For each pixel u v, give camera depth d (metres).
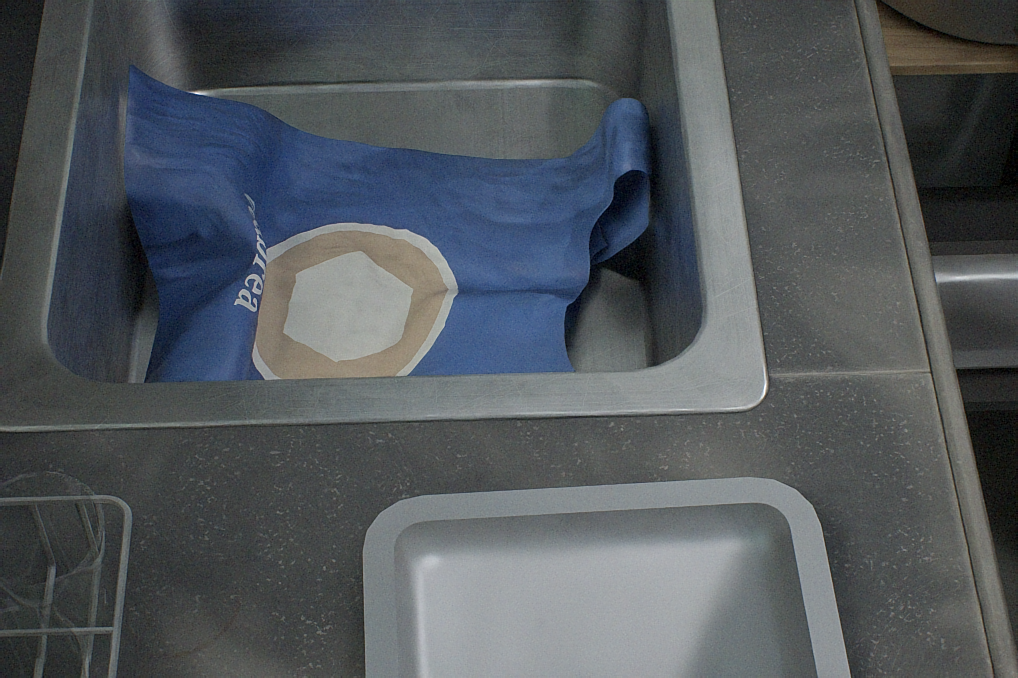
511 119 1.392
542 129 1.386
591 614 0.945
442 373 1.225
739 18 1.207
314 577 0.960
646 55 1.310
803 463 1.001
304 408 1.021
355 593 0.955
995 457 2.028
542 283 1.291
